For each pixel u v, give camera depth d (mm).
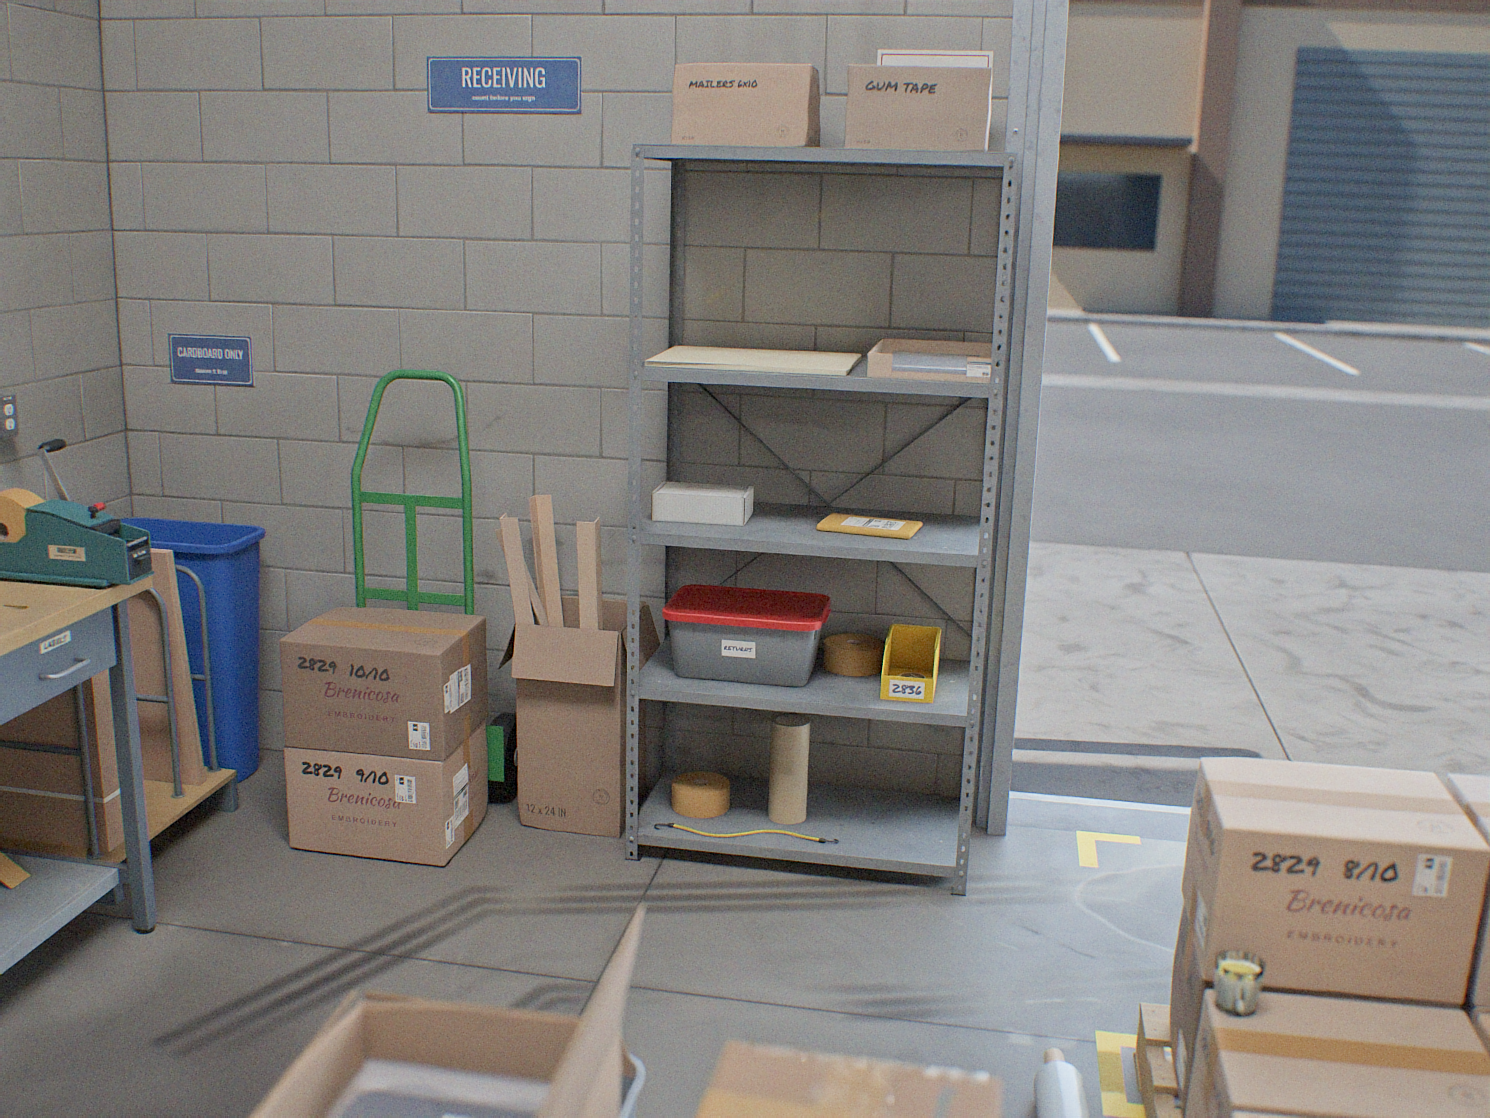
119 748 3295
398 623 3899
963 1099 1640
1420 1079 2240
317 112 4036
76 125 4027
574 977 3293
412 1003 1818
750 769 4276
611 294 4006
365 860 3835
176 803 3864
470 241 4045
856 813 4031
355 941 3418
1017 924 3590
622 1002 1749
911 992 3267
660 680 3819
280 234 4145
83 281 4121
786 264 3898
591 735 3950
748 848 3817
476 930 3490
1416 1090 2211
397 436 4227
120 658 3236
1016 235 3763
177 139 4131
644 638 4041
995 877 3840
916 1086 1663
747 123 3480
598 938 3471
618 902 3652
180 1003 3126
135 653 3867
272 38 4006
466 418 4175
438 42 3923
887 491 3997
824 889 3751
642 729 4196
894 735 4166
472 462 4203
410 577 4025
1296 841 2437
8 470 3858
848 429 3975
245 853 3850
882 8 3692
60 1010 3077
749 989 3264
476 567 4281
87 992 3152
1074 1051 3047
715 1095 1634
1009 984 3310
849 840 3859
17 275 3833
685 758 4305
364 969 3296
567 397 4103
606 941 3458
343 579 4373
